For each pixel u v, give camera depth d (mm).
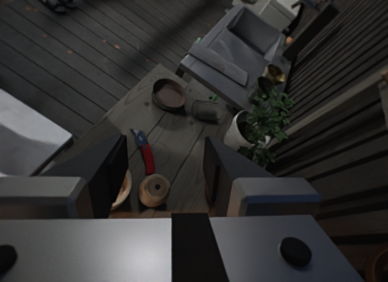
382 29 707
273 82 947
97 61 1675
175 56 2078
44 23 1632
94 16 1880
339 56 874
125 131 607
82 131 1381
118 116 619
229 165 84
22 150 606
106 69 1676
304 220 51
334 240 430
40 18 1638
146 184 491
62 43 1624
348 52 824
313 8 1058
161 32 2163
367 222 380
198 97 787
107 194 87
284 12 1950
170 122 684
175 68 2000
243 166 84
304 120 658
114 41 1844
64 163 77
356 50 783
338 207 453
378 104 525
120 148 100
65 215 54
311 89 920
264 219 51
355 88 524
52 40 1594
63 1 1761
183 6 2548
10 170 573
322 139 643
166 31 2198
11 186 56
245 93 947
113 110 621
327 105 592
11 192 54
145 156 584
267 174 79
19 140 614
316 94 854
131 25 2023
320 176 572
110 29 1887
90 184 68
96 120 1453
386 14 738
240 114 692
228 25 1241
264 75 962
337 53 921
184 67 874
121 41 1877
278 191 61
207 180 108
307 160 650
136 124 631
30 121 650
